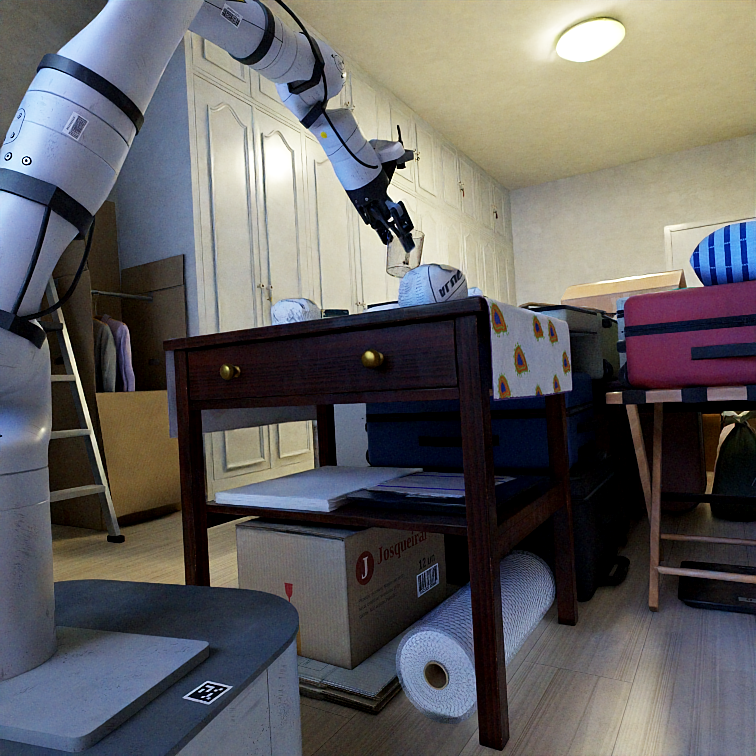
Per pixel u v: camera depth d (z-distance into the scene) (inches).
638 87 190.45
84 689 17.83
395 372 35.68
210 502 47.47
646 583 57.09
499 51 165.24
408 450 63.43
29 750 15.46
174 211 114.53
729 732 32.95
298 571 41.93
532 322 39.60
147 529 93.65
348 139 34.97
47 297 94.36
